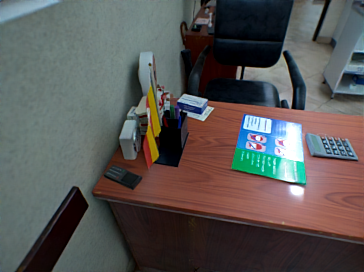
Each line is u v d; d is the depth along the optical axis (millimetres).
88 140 664
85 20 583
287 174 721
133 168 753
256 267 883
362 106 2290
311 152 788
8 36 389
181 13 1611
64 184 581
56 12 486
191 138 859
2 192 413
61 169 563
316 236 650
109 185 703
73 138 595
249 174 730
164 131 762
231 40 1494
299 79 1266
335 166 751
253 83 1579
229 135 870
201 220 713
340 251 681
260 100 1411
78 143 618
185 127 811
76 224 623
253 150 809
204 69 1896
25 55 425
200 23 1920
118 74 797
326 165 755
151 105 635
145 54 865
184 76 2011
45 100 485
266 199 662
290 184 700
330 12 3309
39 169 492
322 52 3312
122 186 700
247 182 707
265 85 1550
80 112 611
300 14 4827
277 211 633
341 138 827
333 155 770
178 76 1768
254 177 721
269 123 914
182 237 824
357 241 592
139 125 844
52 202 545
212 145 830
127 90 886
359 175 723
